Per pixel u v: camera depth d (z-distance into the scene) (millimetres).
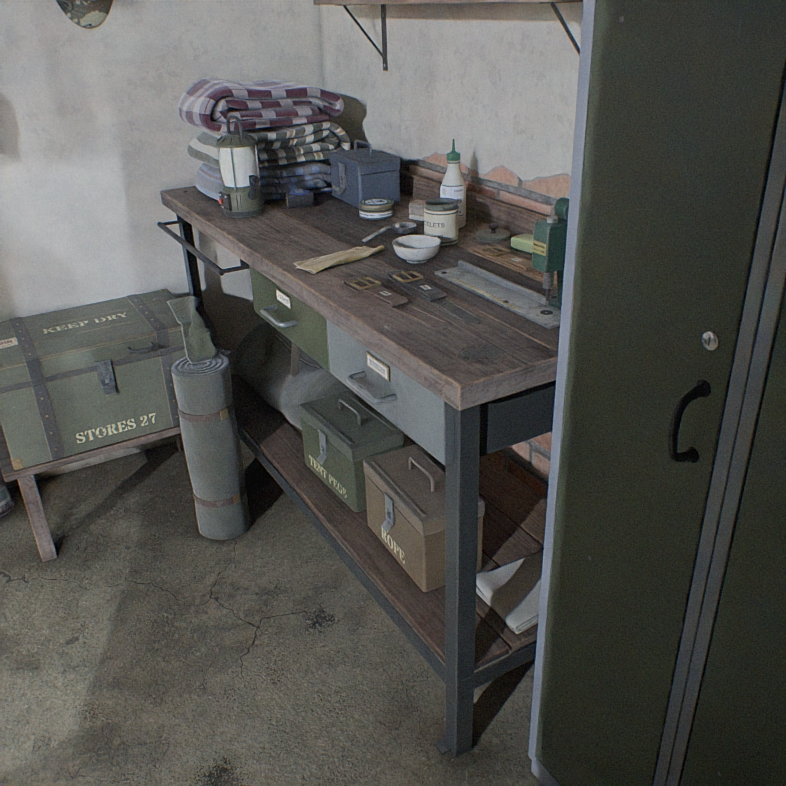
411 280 1491
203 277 2539
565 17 1535
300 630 1888
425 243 1678
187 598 2001
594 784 1314
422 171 2125
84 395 2026
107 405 2069
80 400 2026
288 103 2107
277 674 1767
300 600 1982
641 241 922
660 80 840
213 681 1754
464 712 1513
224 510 2169
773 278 783
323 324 1532
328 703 1690
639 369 979
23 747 1610
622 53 874
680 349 913
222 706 1691
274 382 2337
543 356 1203
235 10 2274
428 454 1807
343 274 1585
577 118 960
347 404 1963
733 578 932
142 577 2079
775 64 724
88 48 2120
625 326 981
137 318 2148
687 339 900
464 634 1418
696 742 1065
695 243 855
